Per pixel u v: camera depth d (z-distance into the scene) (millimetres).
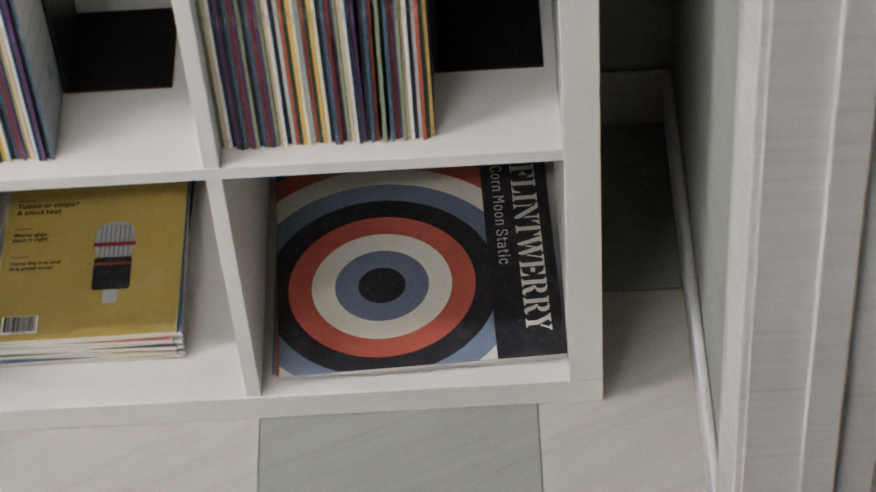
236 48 2203
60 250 2648
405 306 2607
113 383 2572
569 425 2547
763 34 1760
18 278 2623
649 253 2708
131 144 2316
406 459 2528
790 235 1919
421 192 2722
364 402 2559
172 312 2575
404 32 2194
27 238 2663
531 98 2329
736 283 1999
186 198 2693
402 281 2632
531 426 2549
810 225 1910
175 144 2312
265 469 2529
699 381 2471
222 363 2583
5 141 2286
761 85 1799
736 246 1970
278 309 2614
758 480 2165
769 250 1932
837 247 1915
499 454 2526
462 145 2291
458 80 2352
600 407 2561
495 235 2671
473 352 2557
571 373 2531
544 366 2557
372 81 2241
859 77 1773
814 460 2127
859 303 1984
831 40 1759
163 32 2419
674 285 2673
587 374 2533
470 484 2501
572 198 2328
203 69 2202
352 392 2547
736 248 1972
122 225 2668
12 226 2677
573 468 2508
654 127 2844
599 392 2556
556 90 2335
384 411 2573
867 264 1947
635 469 2502
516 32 2390
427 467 2519
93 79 2377
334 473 2520
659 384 2578
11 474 2542
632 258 2704
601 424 2545
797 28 1750
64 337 2561
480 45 2380
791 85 1793
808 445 2110
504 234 2671
